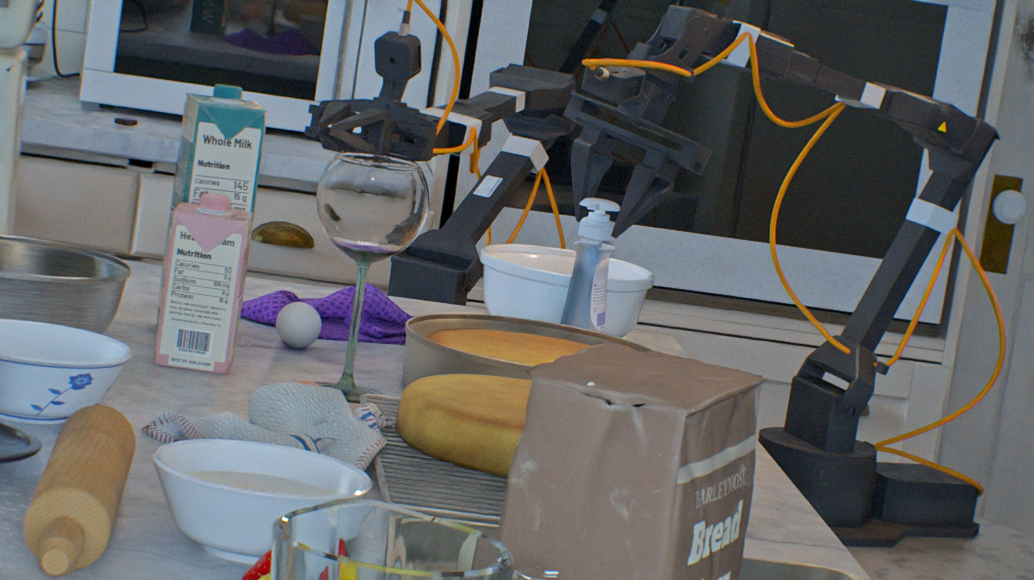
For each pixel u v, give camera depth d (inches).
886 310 117.23
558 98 138.22
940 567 113.72
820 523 92.64
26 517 73.43
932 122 114.88
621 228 111.24
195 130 104.90
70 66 188.15
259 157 105.71
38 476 83.08
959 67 170.11
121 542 77.38
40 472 83.58
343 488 79.72
